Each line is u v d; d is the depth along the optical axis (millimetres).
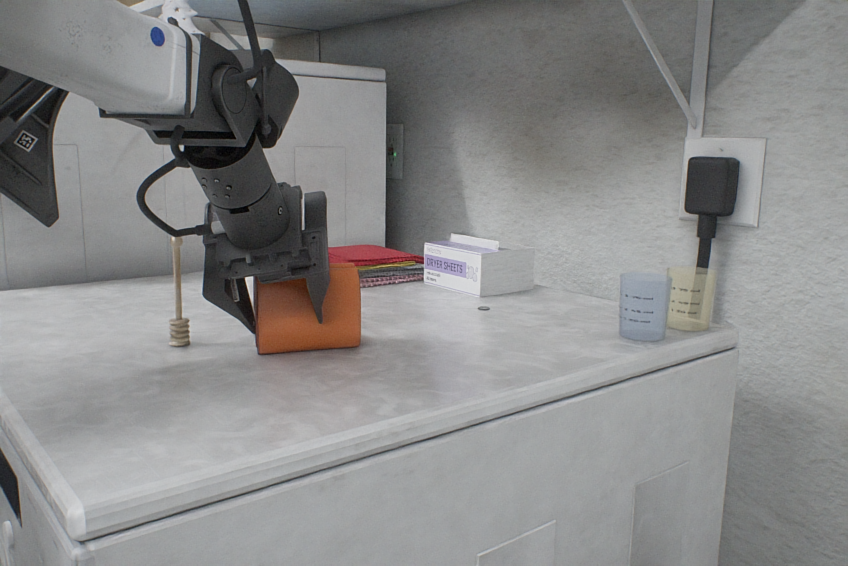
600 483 738
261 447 509
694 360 818
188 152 577
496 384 650
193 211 1162
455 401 606
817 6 888
